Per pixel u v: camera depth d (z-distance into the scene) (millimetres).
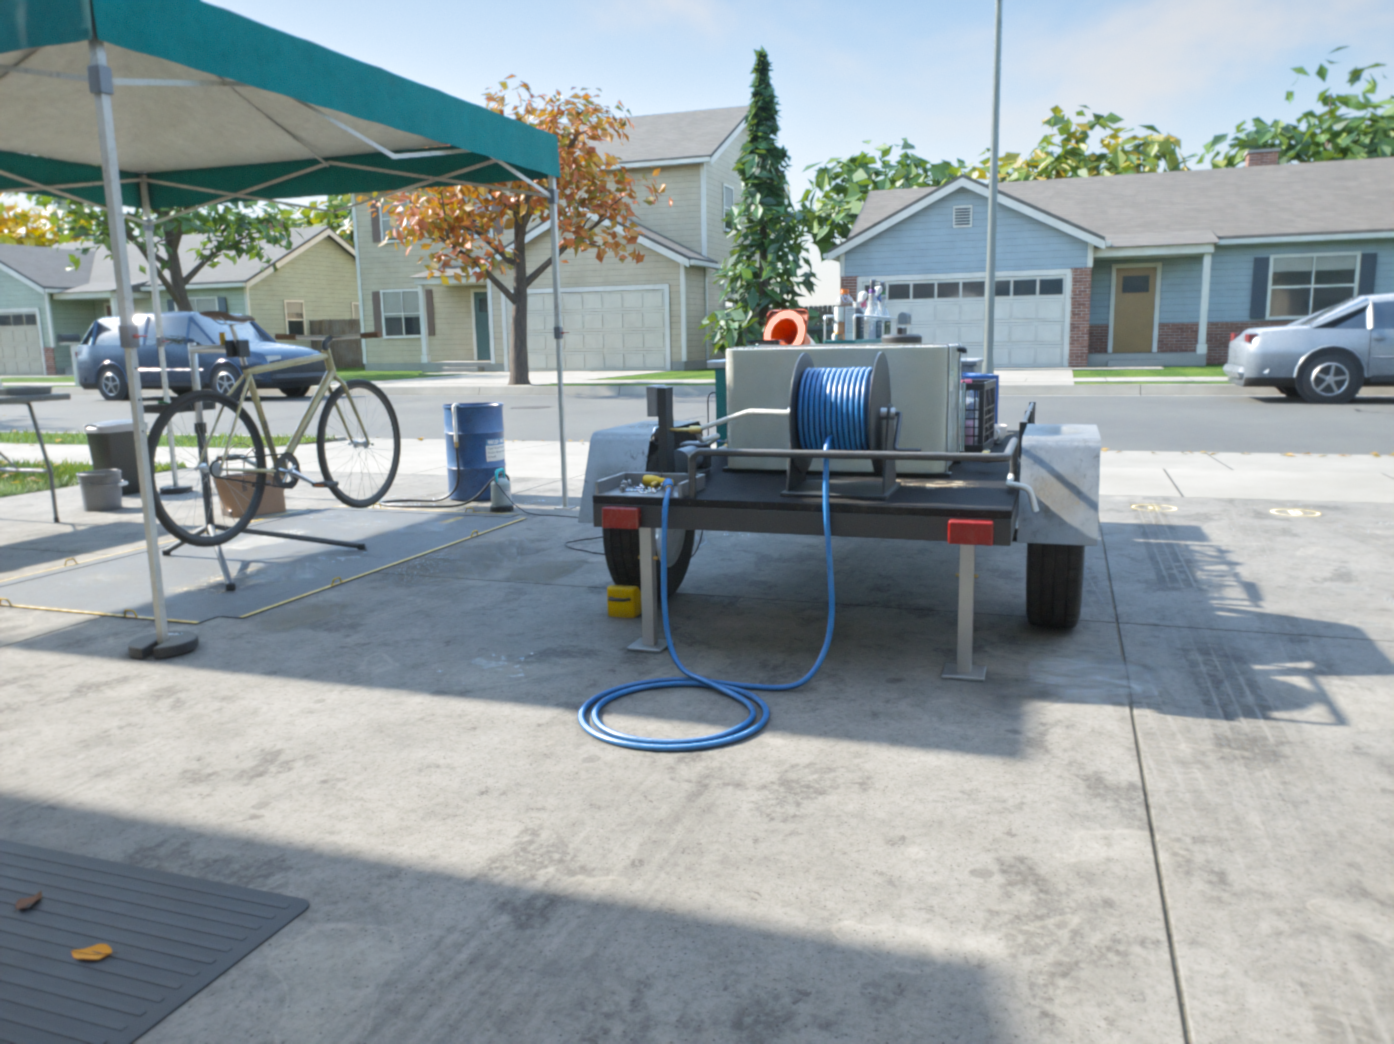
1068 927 1770
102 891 1940
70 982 1664
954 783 2341
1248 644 3318
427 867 2013
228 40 3584
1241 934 1739
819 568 4510
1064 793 2280
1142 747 2521
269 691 3052
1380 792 2255
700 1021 1545
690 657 3296
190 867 2031
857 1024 1532
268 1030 1544
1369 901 1831
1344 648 3258
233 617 3877
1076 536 3140
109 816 2259
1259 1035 1491
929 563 4565
